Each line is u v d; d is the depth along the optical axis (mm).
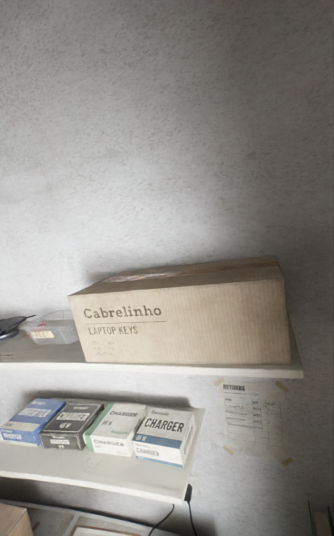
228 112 522
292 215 540
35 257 779
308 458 693
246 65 492
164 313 425
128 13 528
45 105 633
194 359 434
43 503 1119
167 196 607
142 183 616
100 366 491
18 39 608
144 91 558
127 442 627
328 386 622
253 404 697
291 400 661
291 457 709
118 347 472
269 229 561
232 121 524
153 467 597
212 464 802
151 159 594
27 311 854
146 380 787
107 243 691
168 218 622
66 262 750
